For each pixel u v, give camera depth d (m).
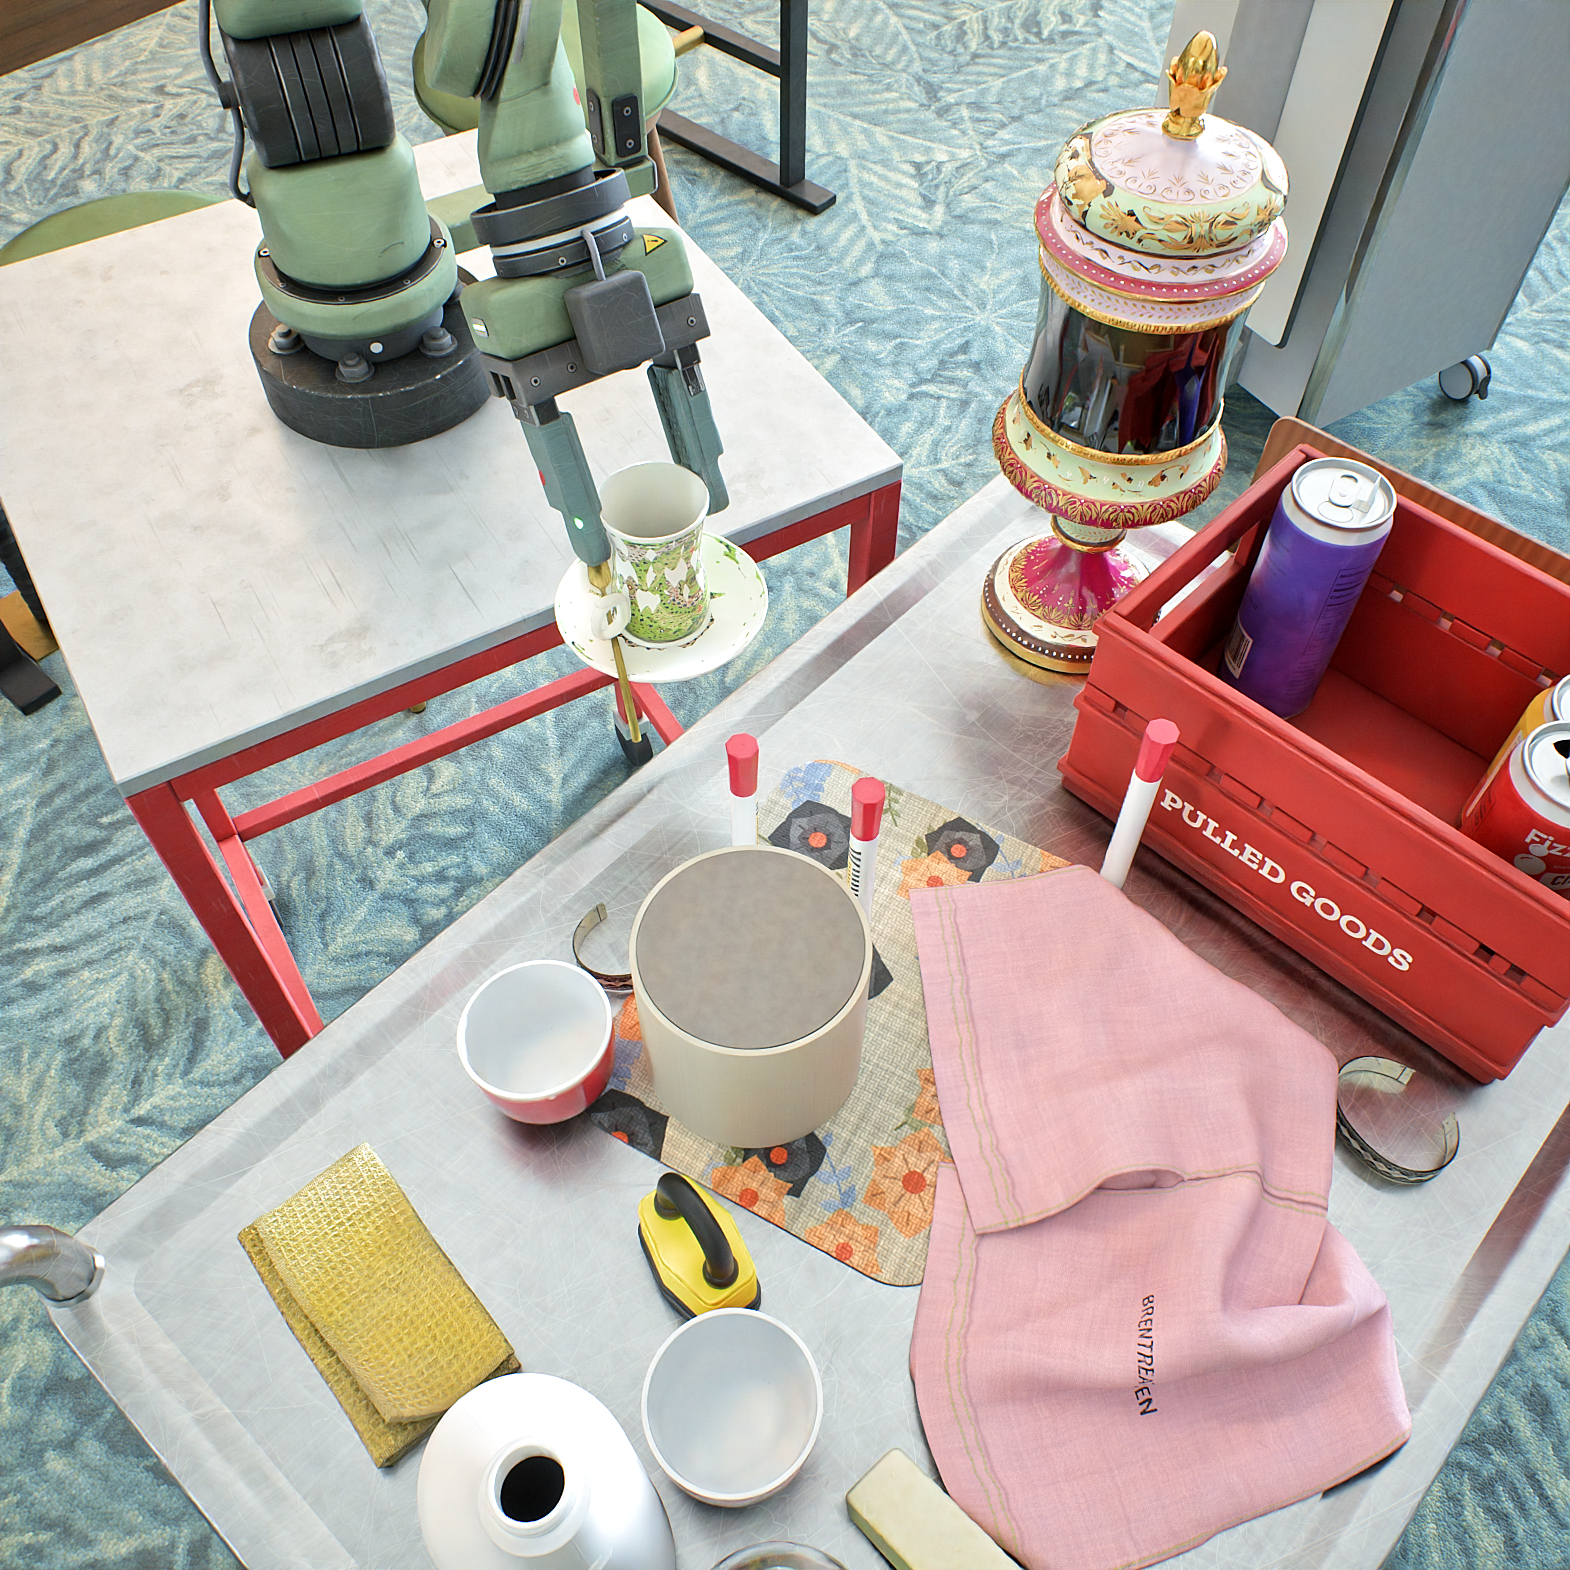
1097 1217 0.682
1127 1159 0.662
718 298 1.114
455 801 1.965
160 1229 0.680
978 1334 0.647
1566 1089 0.730
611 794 0.823
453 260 0.987
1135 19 3.254
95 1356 0.640
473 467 0.999
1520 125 2.001
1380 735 0.848
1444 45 1.793
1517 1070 0.736
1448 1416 0.629
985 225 2.775
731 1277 0.620
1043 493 0.784
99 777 1.984
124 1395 0.630
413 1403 0.617
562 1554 0.446
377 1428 0.618
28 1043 1.748
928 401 2.466
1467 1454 1.486
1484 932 0.666
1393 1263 0.677
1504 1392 1.522
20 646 2.120
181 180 2.847
